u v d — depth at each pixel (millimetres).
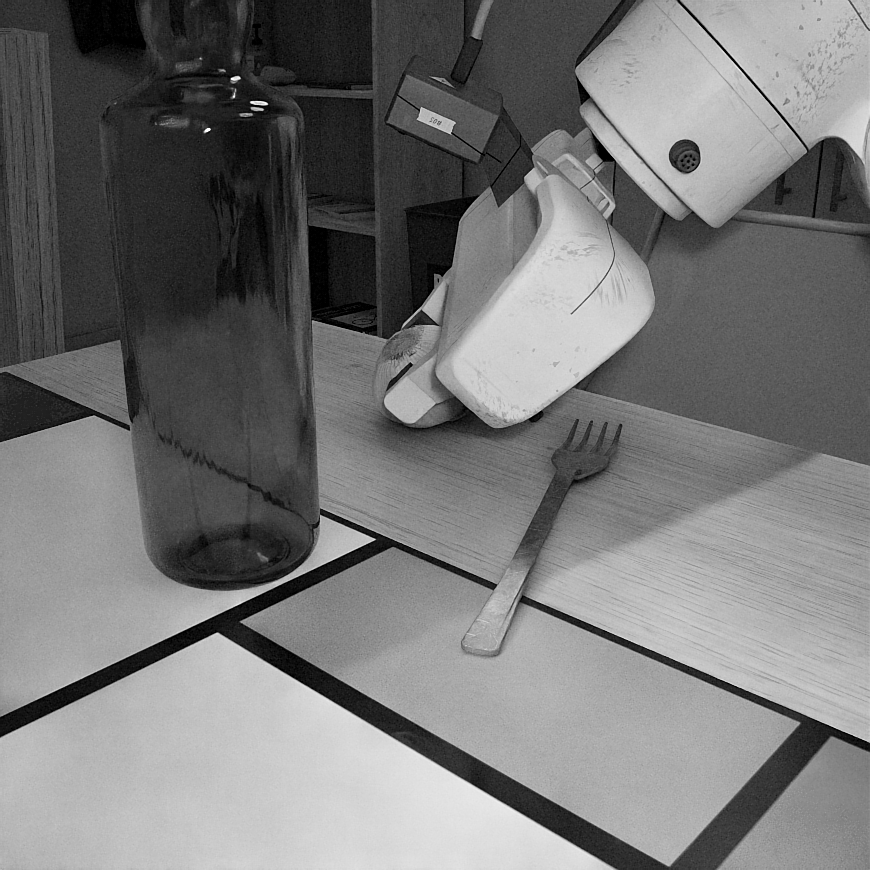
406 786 245
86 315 3110
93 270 3089
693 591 334
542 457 441
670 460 438
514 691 281
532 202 439
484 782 247
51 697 278
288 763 253
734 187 386
